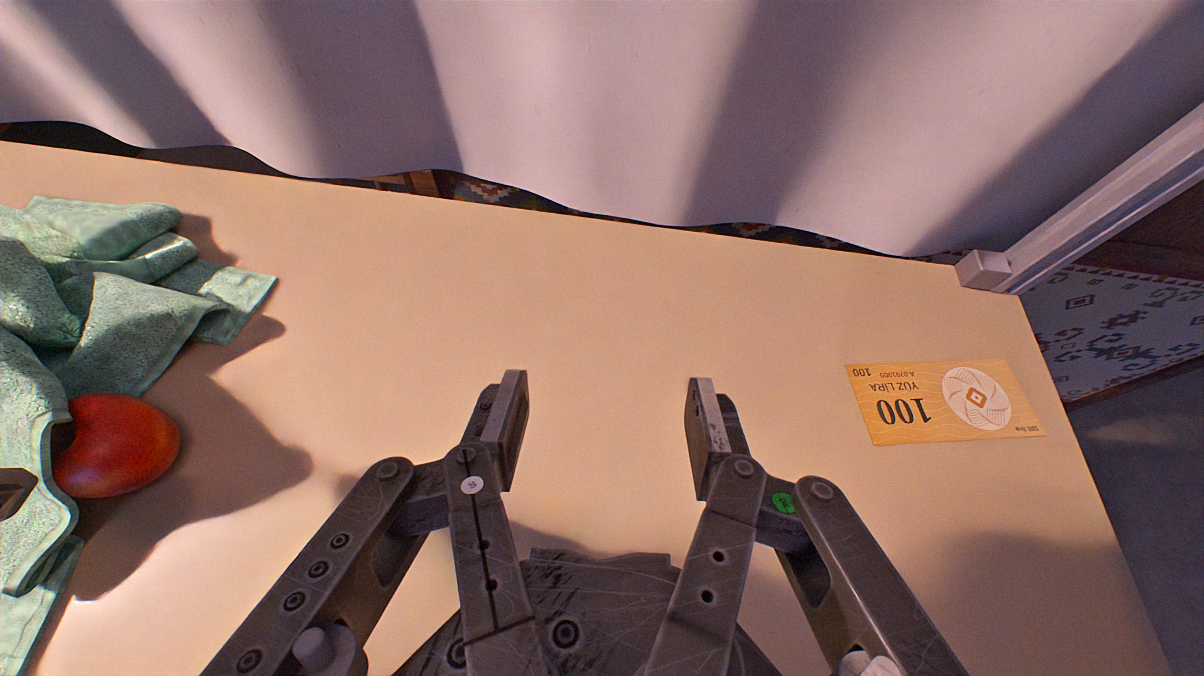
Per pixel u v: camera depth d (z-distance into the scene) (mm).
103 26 350
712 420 133
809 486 112
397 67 362
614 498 316
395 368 350
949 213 393
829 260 436
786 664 277
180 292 340
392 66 361
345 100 374
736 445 130
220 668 76
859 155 373
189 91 398
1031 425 366
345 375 344
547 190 438
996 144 335
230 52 335
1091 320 850
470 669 70
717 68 307
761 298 408
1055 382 1068
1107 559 322
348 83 363
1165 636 1039
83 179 415
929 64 307
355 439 322
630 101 339
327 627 87
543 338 372
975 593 305
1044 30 276
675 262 421
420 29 335
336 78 358
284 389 336
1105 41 270
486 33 328
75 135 1320
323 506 300
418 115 401
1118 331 870
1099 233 358
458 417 335
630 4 284
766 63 306
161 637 261
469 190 730
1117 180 334
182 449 310
